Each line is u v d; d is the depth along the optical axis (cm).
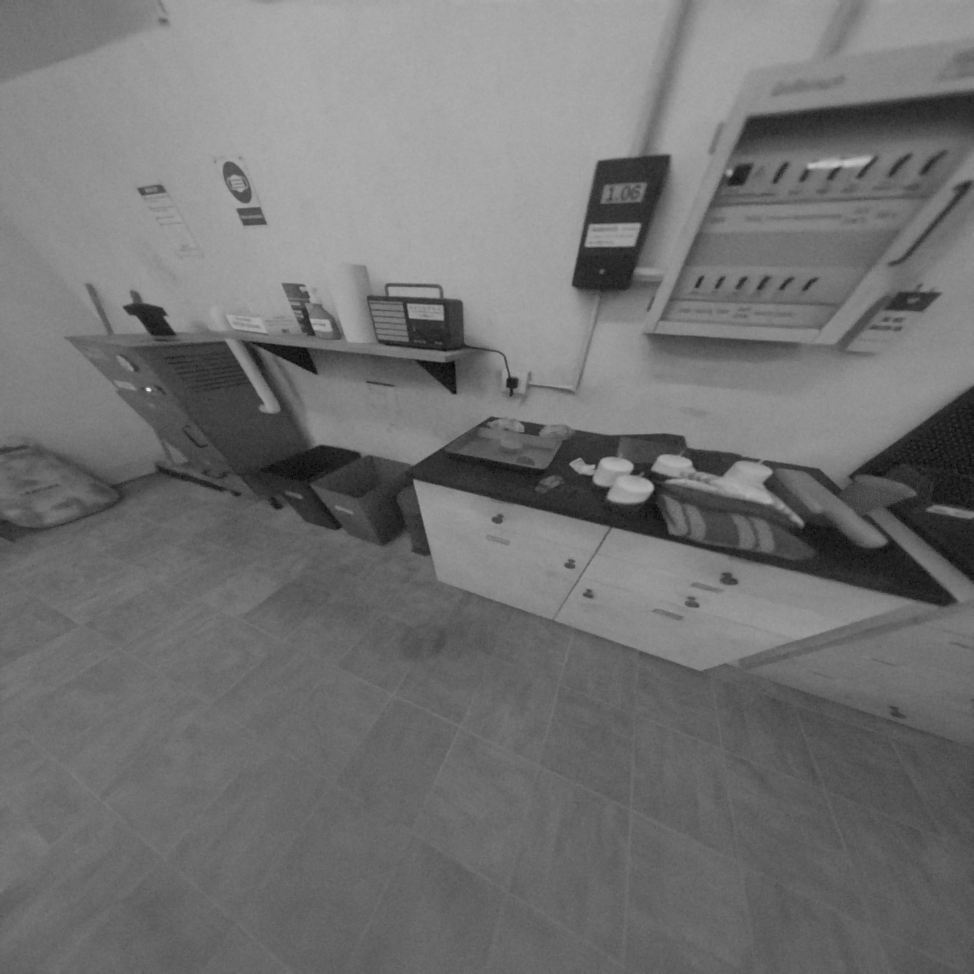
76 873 61.1
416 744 81.1
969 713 68.0
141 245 109.3
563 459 78.4
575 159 57.2
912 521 60.8
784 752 82.9
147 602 114.5
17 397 141.0
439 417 118.1
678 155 52.6
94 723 82.1
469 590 115.9
